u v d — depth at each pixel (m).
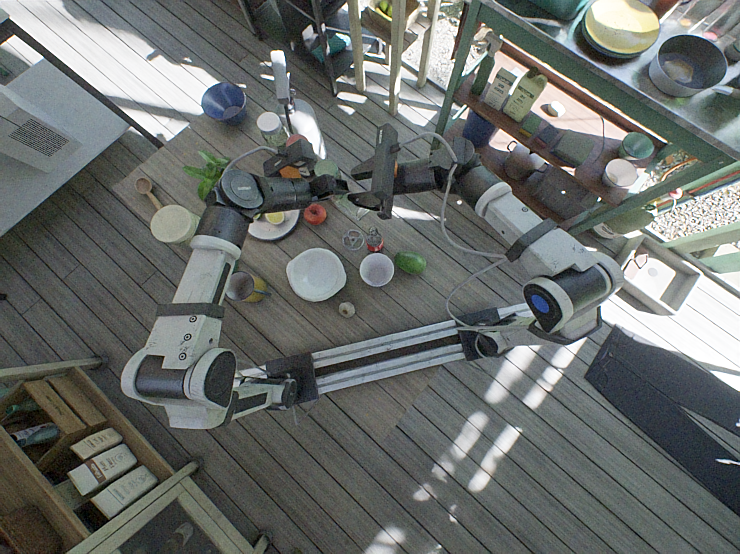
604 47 0.831
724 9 0.849
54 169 1.456
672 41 0.833
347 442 1.402
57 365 1.267
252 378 0.542
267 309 0.749
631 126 1.251
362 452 1.393
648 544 1.346
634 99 0.870
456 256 1.613
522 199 1.551
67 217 1.648
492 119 1.276
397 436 1.409
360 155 1.750
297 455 1.388
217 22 1.963
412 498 1.352
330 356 0.692
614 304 1.560
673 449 1.403
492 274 1.592
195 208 0.809
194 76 1.874
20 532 0.816
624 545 1.320
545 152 1.241
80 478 1.060
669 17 0.893
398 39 1.322
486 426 1.422
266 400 0.469
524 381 1.470
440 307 0.753
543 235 0.319
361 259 0.780
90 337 1.504
